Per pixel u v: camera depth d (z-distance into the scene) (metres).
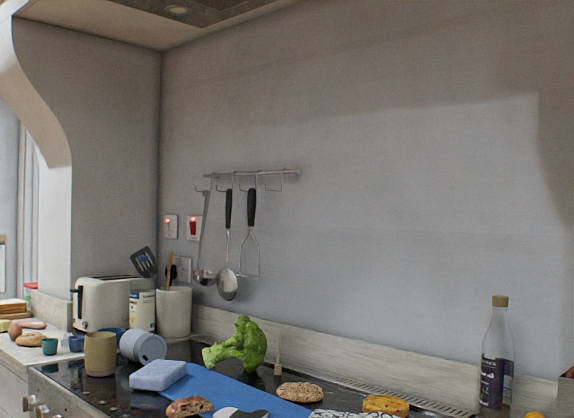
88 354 1.341
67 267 1.841
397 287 1.319
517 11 1.115
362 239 1.396
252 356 1.397
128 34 1.869
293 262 1.568
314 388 1.267
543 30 1.076
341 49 1.453
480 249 1.171
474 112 1.184
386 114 1.349
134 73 1.993
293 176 1.573
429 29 1.265
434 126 1.255
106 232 1.924
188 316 1.802
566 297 1.039
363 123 1.399
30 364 1.411
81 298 1.721
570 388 0.744
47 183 1.978
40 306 1.968
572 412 0.741
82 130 1.851
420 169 1.280
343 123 1.446
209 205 1.850
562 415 0.750
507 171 1.130
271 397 1.234
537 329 1.078
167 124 2.042
